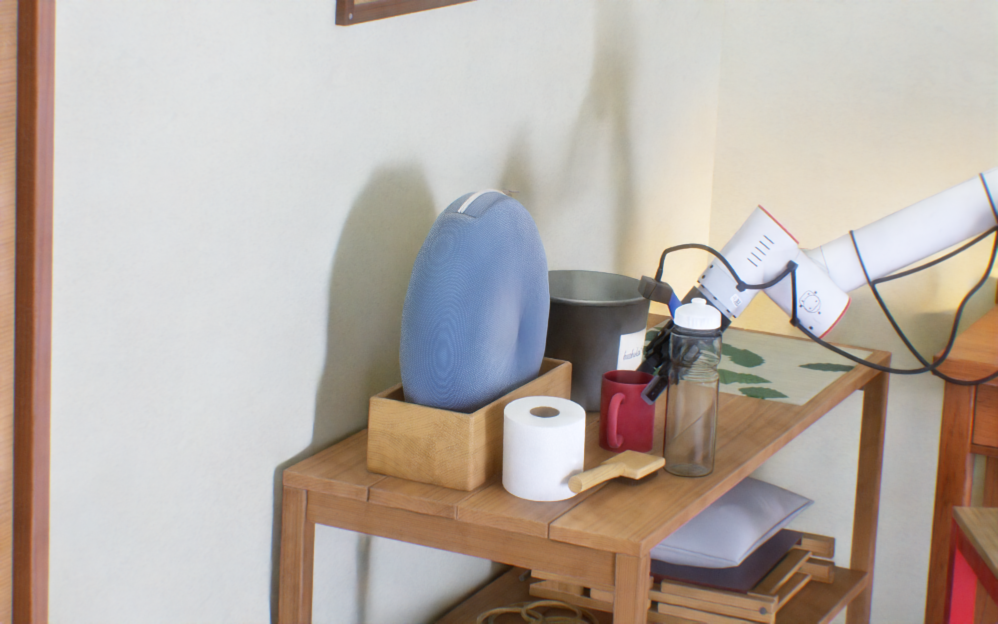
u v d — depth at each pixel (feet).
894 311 16.124
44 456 5.300
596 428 12.259
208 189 10.531
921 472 16.222
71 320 9.700
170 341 10.403
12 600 5.349
